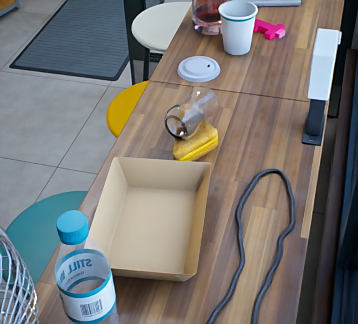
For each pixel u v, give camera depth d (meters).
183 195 0.936
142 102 1.128
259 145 1.021
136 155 1.013
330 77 0.925
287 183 0.940
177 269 0.827
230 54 1.245
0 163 2.453
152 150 1.021
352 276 1.349
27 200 2.285
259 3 1.393
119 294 0.800
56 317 0.776
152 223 0.893
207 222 0.892
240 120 1.076
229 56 1.239
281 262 0.831
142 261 0.840
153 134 1.054
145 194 0.940
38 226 1.293
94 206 0.925
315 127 1.020
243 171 0.974
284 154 1.002
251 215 0.899
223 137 1.041
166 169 0.938
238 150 1.013
